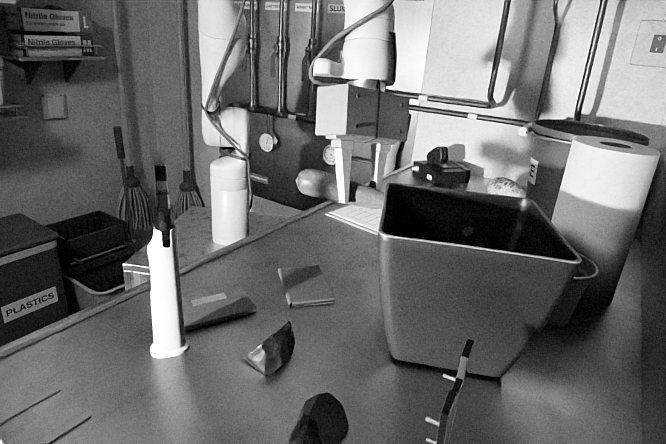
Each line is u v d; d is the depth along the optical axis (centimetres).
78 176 181.5
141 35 188.9
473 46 121.3
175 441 39.2
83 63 171.7
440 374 49.7
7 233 144.7
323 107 59.9
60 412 41.0
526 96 117.4
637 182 58.1
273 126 166.9
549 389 48.6
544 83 112.6
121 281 192.4
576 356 54.2
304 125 158.9
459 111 128.0
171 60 188.3
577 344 56.5
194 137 193.4
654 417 40.8
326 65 58.6
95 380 45.2
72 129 174.7
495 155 125.7
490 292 43.3
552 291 42.0
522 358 53.3
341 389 46.5
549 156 84.4
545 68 113.3
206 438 39.8
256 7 156.6
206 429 40.7
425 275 43.7
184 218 123.6
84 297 161.7
